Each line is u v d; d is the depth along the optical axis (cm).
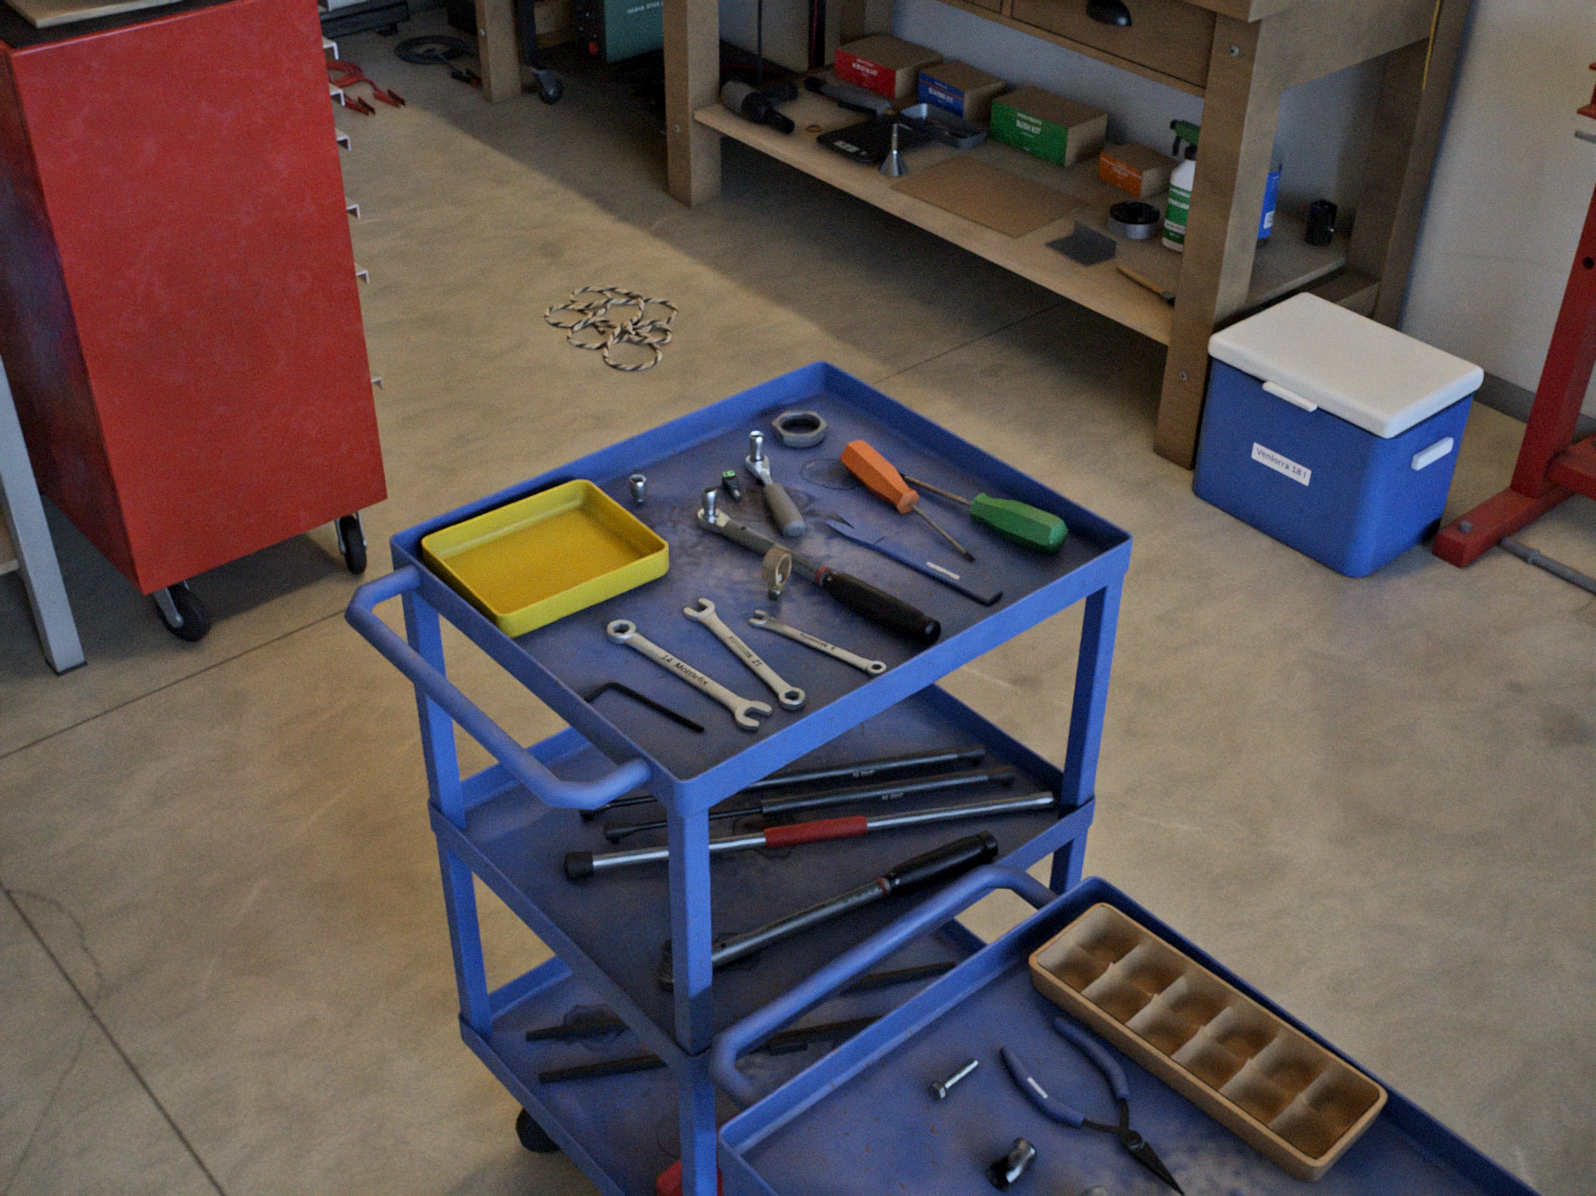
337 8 523.6
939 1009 156.3
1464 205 351.8
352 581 310.9
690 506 178.5
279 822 263.3
